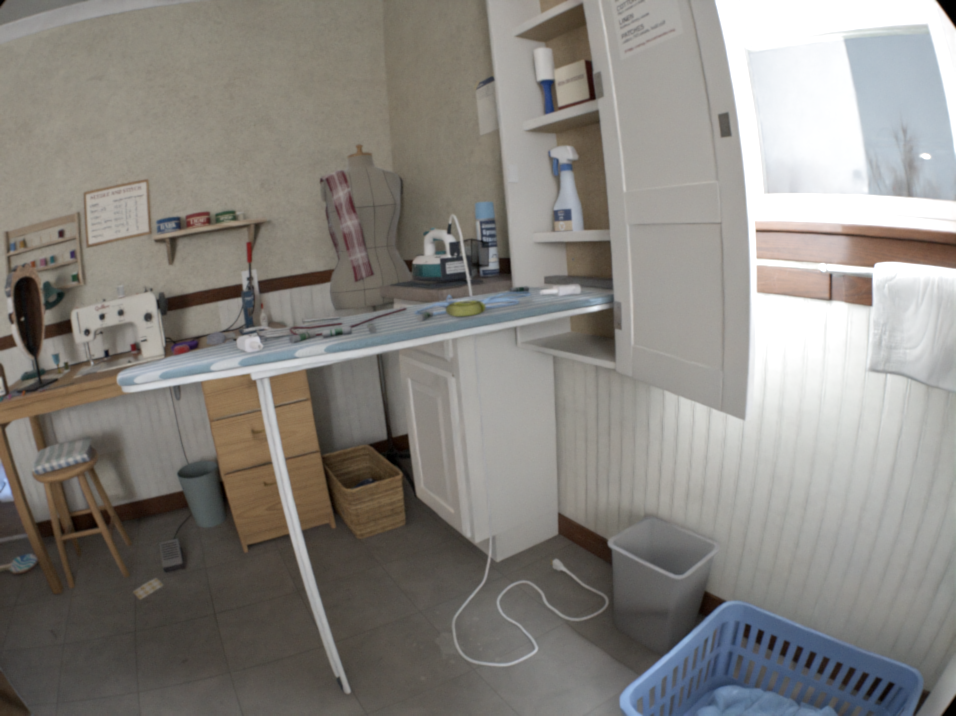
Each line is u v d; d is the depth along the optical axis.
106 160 1.716
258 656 1.228
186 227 1.908
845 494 0.868
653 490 1.390
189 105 1.870
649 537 1.319
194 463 2.052
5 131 1.383
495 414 1.576
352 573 1.657
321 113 2.205
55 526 1.390
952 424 0.632
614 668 1.130
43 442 1.665
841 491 0.877
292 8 2.003
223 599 1.484
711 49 0.669
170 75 1.785
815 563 0.941
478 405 1.539
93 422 1.861
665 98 0.817
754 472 1.085
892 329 0.664
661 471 1.354
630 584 1.192
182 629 1.305
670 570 1.268
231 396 1.671
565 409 1.675
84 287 1.766
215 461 2.203
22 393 1.261
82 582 1.461
